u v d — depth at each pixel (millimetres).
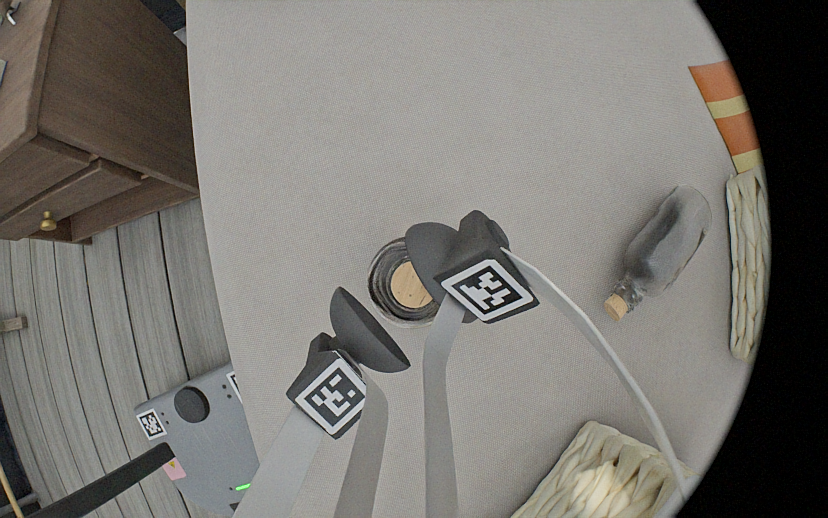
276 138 247
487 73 223
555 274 206
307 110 245
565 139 210
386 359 124
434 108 229
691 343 178
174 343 860
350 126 238
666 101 193
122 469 527
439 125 227
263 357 238
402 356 148
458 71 227
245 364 245
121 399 883
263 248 243
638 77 199
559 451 194
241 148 252
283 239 241
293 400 104
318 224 237
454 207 222
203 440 660
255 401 241
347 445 222
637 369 188
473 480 204
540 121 214
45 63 339
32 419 964
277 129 248
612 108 204
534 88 216
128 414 876
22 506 854
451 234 125
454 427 211
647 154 196
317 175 240
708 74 181
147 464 589
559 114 212
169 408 679
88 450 902
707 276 179
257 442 246
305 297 235
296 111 246
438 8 233
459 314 101
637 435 182
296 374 232
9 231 586
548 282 61
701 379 172
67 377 930
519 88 218
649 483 100
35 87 324
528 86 217
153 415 685
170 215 888
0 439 956
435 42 232
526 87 217
